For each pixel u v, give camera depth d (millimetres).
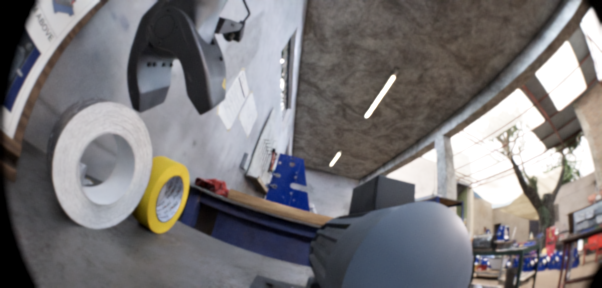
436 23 1418
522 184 4091
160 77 165
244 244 588
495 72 1528
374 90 2683
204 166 765
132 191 141
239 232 604
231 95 854
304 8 1644
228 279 158
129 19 192
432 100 2464
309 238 632
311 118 3852
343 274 76
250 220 584
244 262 245
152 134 400
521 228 5362
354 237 96
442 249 80
